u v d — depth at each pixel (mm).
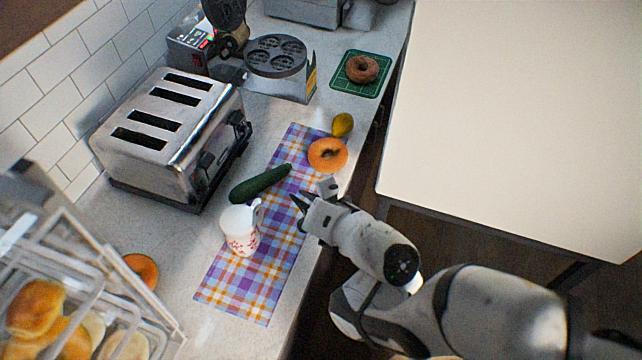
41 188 398
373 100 1313
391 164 981
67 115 958
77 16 906
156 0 1133
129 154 908
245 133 1157
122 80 1094
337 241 695
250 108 1283
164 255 968
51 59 875
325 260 1362
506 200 936
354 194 1652
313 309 1430
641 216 832
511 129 779
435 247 1940
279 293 913
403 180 1012
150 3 1112
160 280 930
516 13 612
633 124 683
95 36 968
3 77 788
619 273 1869
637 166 744
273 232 1009
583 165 784
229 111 1030
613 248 934
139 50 1123
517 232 1012
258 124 1240
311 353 1640
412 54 729
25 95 842
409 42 712
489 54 678
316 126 1237
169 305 894
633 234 878
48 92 893
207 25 1214
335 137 1192
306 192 901
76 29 913
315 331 1693
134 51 1105
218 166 1059
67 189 1019
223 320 876
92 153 1065
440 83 755
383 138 2371
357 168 1492
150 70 1190
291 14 1545
